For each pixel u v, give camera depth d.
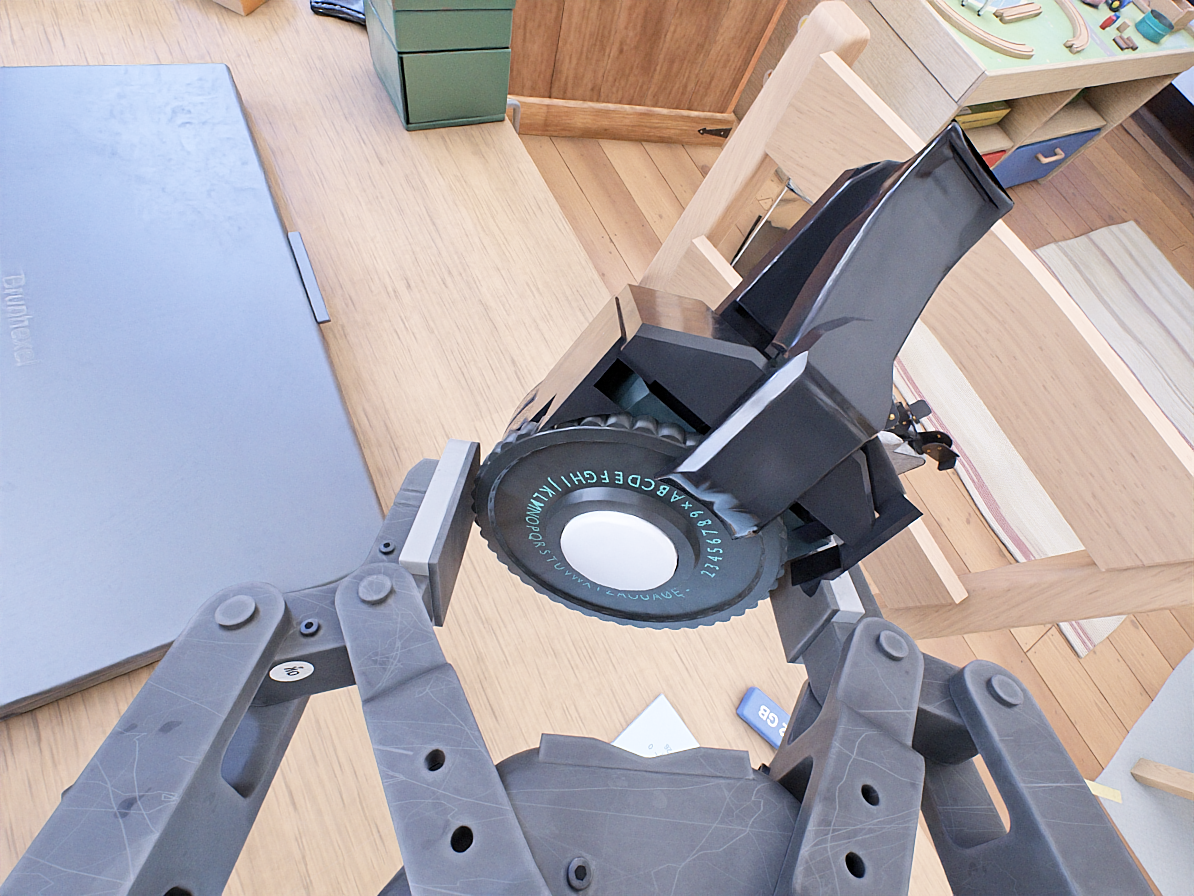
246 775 0.076
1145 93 1.766
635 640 0.259
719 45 1.332
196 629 0.072
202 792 0.062
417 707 0.064
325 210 0.304
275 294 0.253
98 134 0.259
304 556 0.214
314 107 0.331
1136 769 1.167
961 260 0.248
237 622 0.072
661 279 0.400
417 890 0.051
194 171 0.266
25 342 0.216
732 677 0.266
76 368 0.217
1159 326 1.922
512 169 0.356
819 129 0.267
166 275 0.242
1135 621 1.348
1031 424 0.248
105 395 0.216
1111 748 1.182
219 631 0.072
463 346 0.295
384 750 0.060
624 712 0.246
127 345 0.226
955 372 1.517
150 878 0.054
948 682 0.091
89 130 0.259
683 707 0.254
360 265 0.297
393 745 0.061
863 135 0.253
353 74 0.350
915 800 0.065
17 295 0.222
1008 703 0.083
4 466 0.198
